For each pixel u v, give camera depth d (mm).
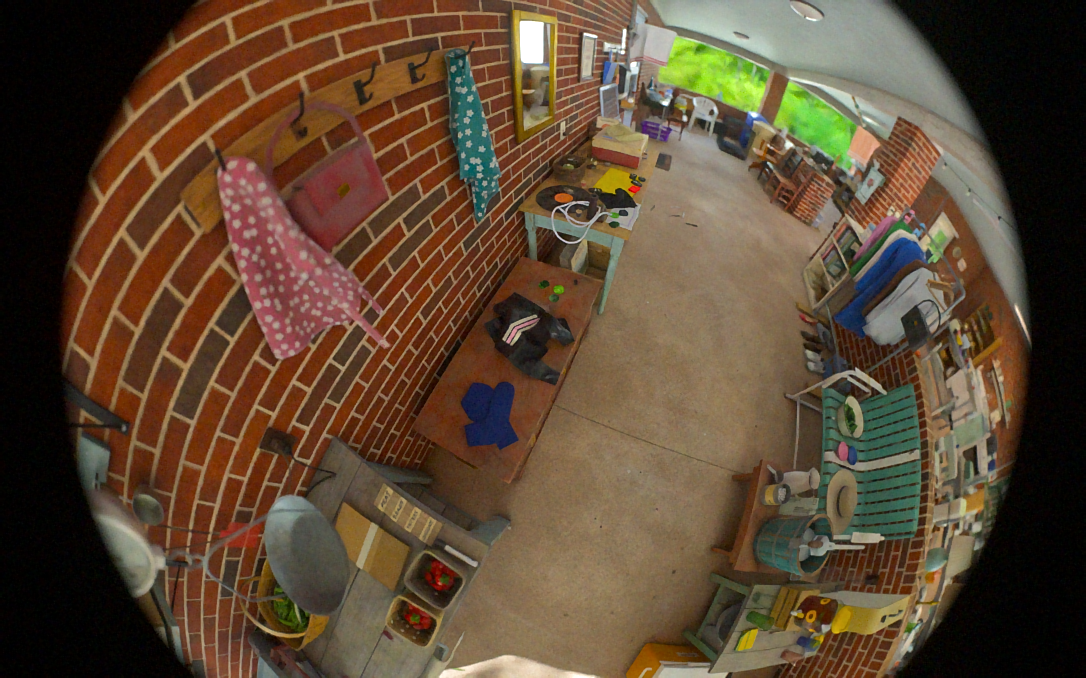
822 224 2914
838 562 670
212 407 267
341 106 322
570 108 1332
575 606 968
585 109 1543
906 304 659
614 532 1180
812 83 1661
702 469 1320
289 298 416
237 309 308
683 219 2475
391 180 579
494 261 1343
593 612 944
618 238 1256
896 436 623
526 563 1104
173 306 159
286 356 433
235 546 241
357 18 196
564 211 1256
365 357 742
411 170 623
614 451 1406
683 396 1553
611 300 1918
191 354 213
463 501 1268
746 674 472
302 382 525
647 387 1590
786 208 2873
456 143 706
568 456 1399
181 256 155
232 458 316
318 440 610
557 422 1496
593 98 1575
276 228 268
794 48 1076
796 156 2532
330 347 596
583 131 1709
